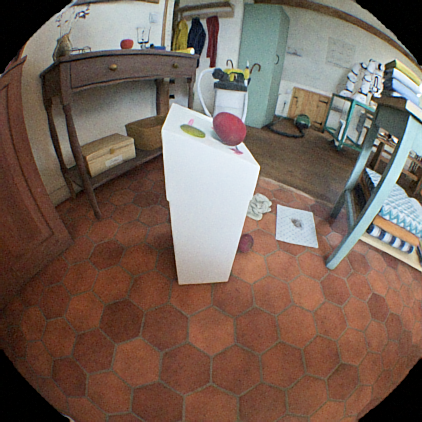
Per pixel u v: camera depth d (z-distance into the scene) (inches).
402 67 12.19
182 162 14.07
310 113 129.03
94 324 20.20
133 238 32.84
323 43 73.55
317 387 15.42
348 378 15.31
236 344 20.91
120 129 46.35
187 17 72.10
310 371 17.50
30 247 20.83
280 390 15.89
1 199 14.33
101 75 22.40
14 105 11.30
